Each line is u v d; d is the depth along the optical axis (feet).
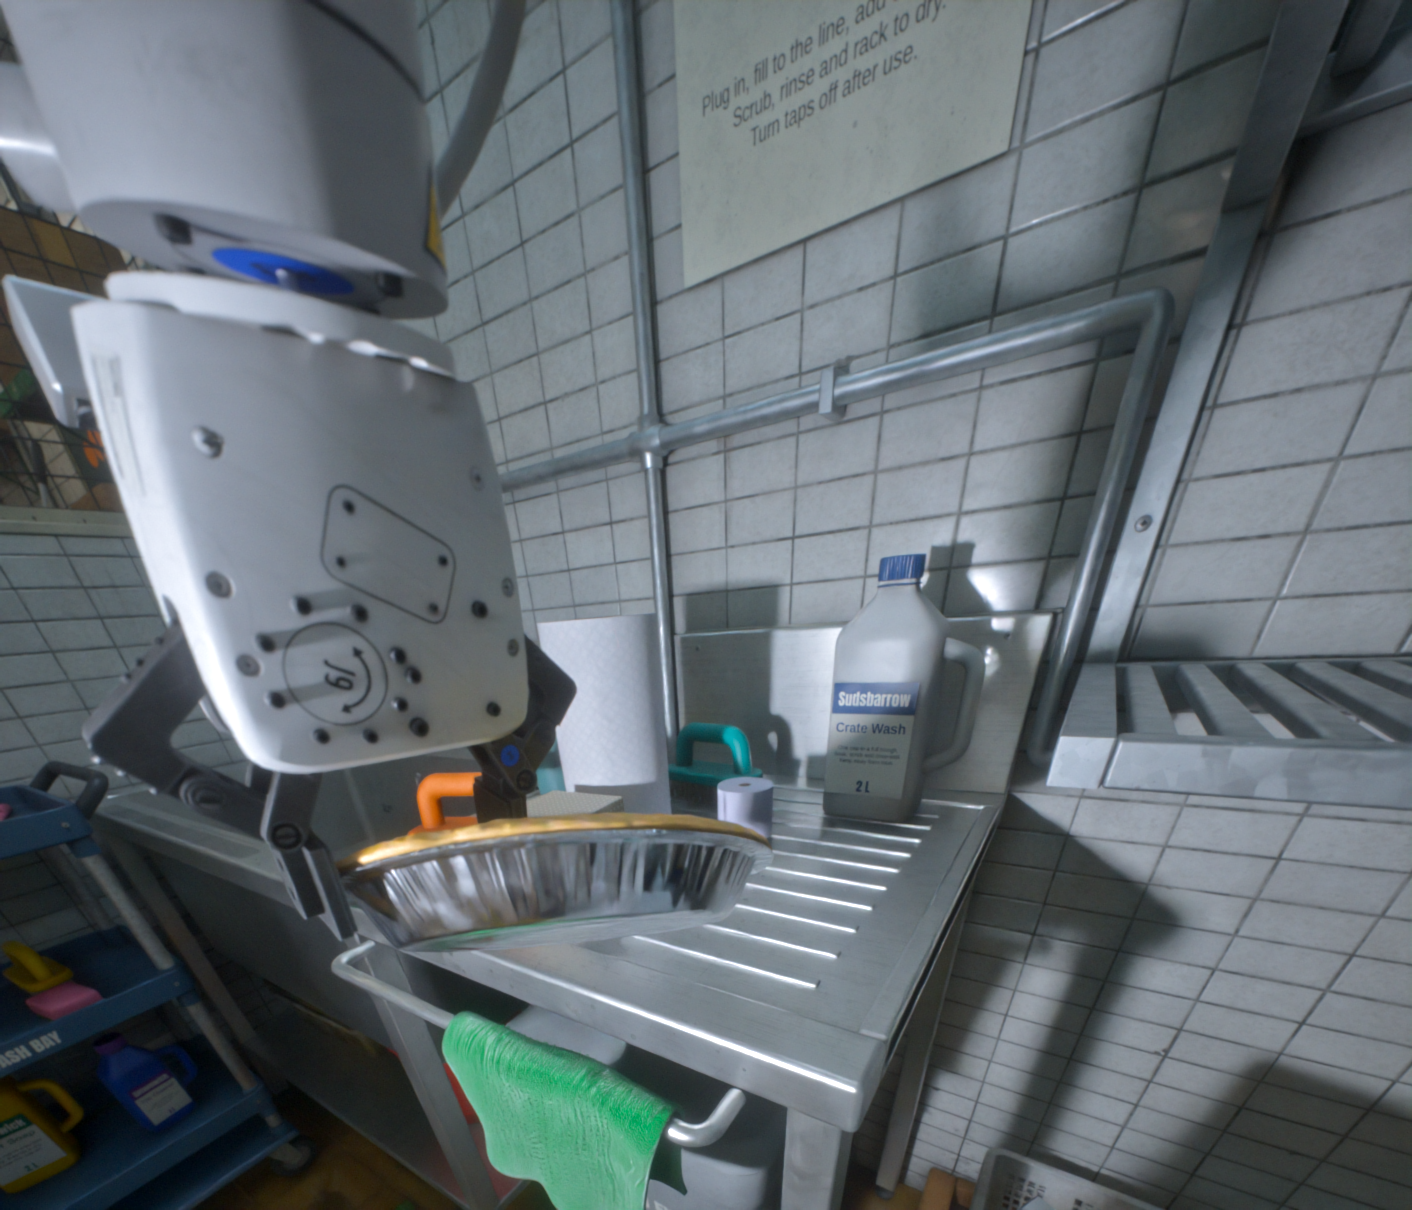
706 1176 1.980
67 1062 3.968
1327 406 1.509
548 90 2.071
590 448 2.513
